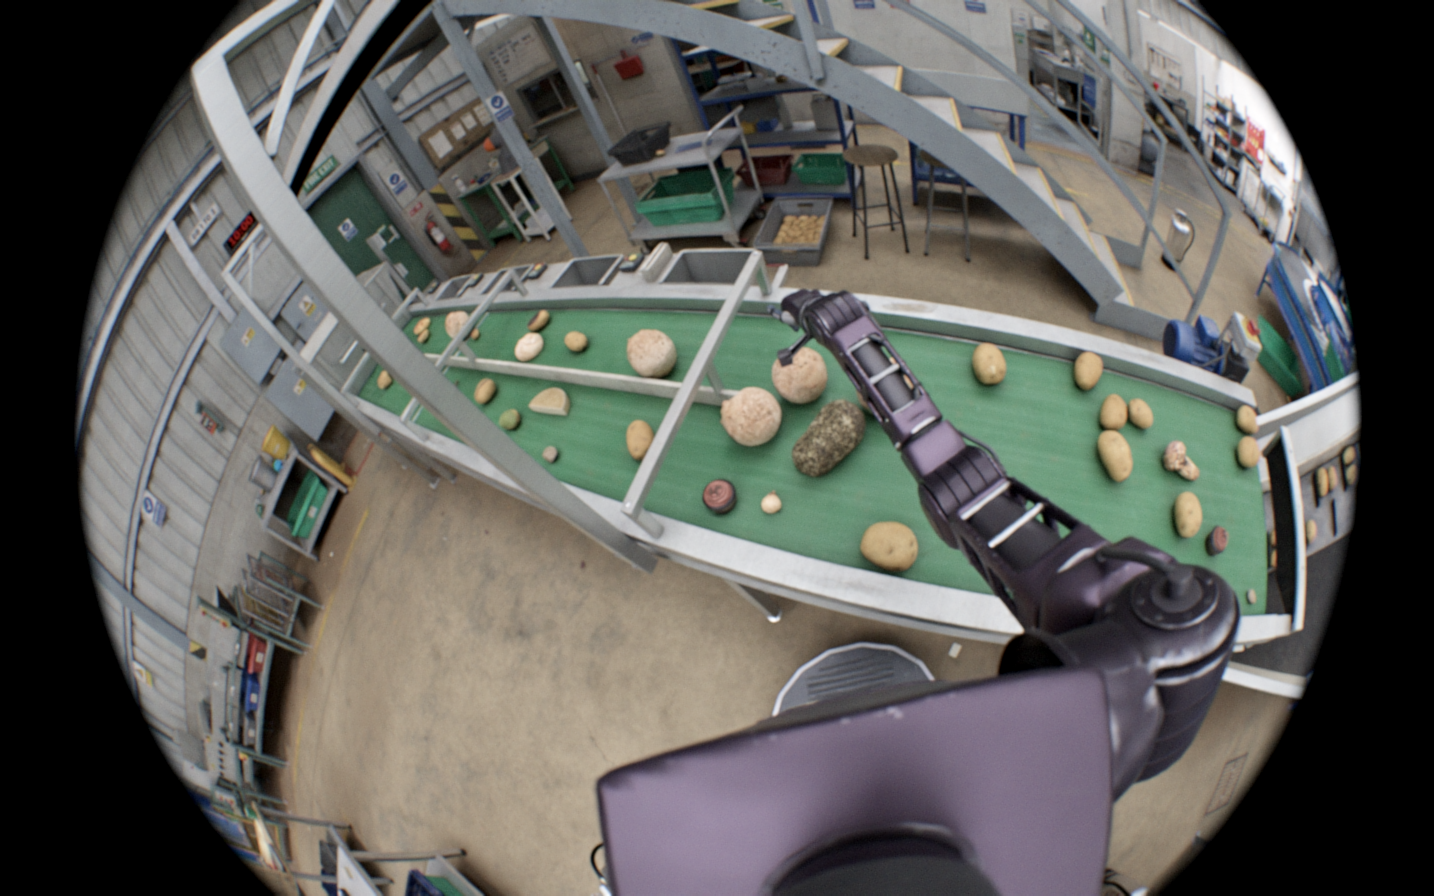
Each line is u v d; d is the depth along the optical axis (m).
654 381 1.036
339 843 0.777
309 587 2.373
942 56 2.561
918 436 0.435
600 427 1.085
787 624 1.462
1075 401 0.733
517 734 1.429
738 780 0.097
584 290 1.389
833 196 2.706
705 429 0.987
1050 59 2.592
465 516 2.204
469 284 1.804
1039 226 1.465
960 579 0.649
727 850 0.083
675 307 1.245
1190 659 0.064
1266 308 1.011
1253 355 0.414
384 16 0.236
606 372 1.193
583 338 1.258
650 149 2.333
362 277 2.044
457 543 2.114
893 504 0.767
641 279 1.337
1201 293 1.009
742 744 0.104
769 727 0.108
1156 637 0.087
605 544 0.785
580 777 1.275
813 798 0.088
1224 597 0.068
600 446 1.051
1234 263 1.341
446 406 0.453
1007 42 2.037
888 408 0.453
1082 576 0.162
